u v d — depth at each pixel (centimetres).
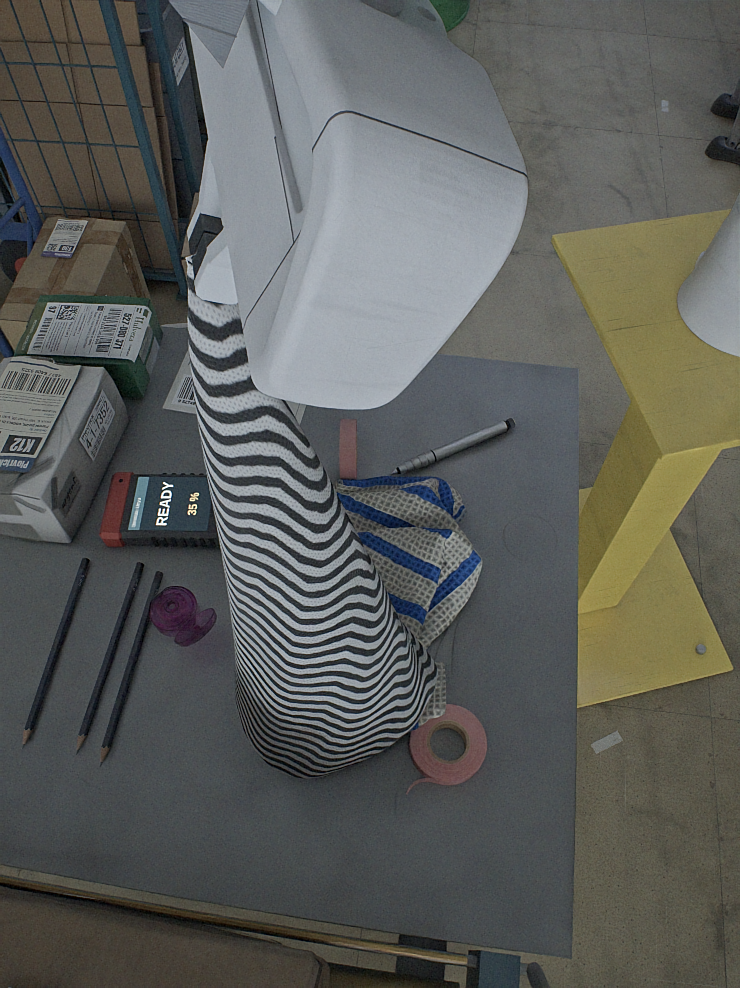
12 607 70.0
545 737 63.7
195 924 43.9
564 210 216.2
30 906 41.6
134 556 72.6
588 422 178.5
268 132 19.8
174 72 170.3
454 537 69.1
